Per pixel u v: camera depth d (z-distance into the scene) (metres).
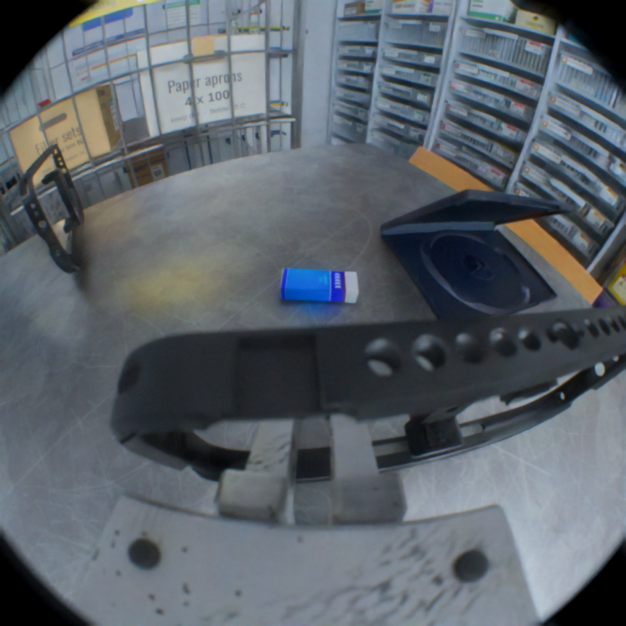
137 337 0.191
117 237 0.275
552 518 0.110
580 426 0.151
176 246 0.262
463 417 0.164
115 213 0.313
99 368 0.171
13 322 0.187
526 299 0.237
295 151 0.451
